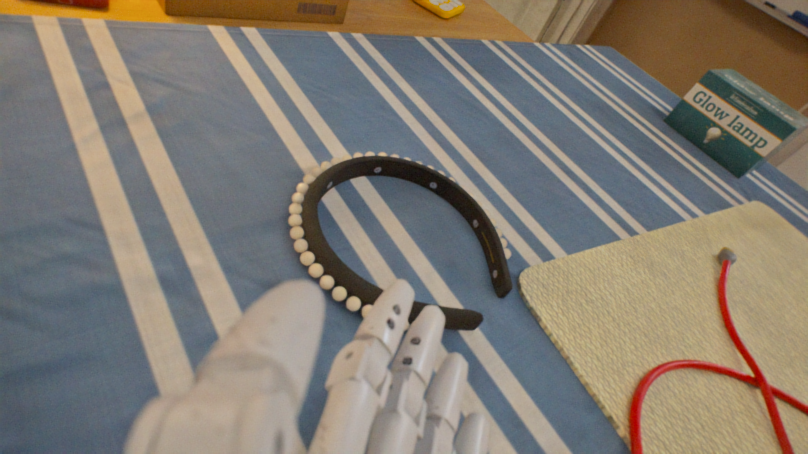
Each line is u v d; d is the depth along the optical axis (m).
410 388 0.141
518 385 0.254
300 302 0.071
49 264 0.209
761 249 0.470
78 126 0.270
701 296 0.372
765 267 0.446
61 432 0.168
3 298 0.192
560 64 0.666
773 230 0.514
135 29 0.356
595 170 0.470
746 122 0.577
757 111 0.566
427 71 0.491
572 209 0.402
